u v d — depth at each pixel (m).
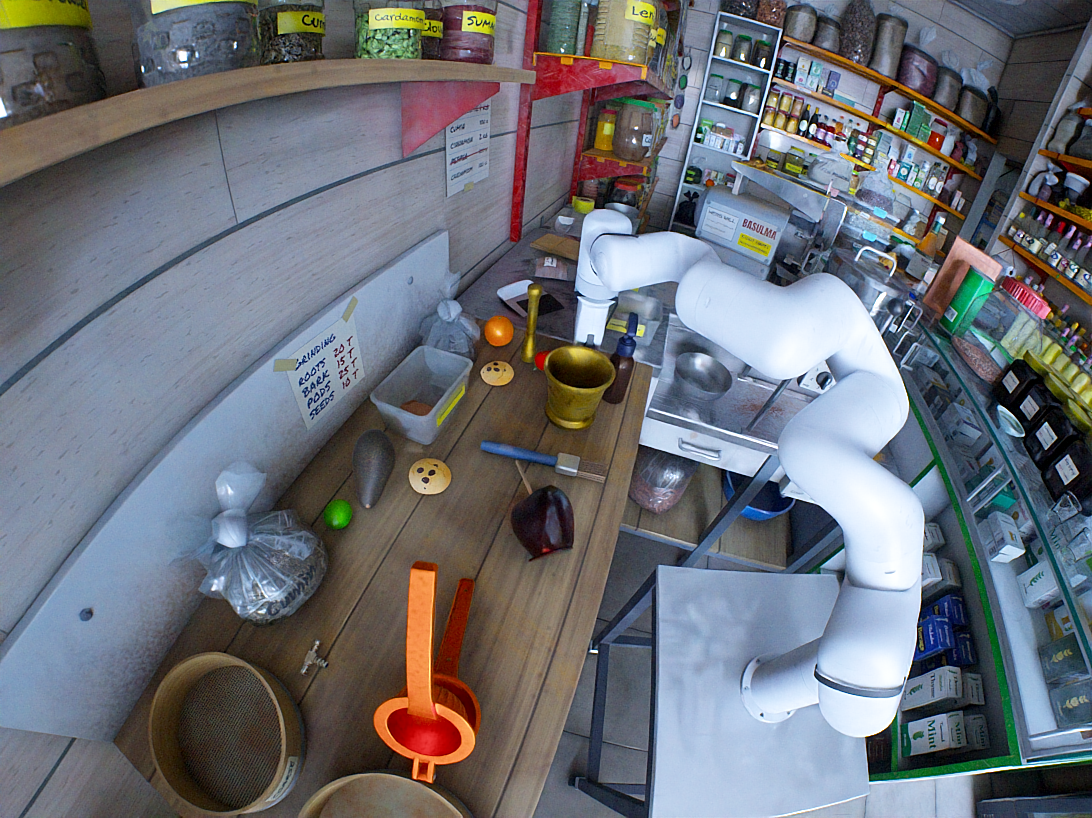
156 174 0.231
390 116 0.510
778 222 0.885
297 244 0.445
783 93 2.220
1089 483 0.330
